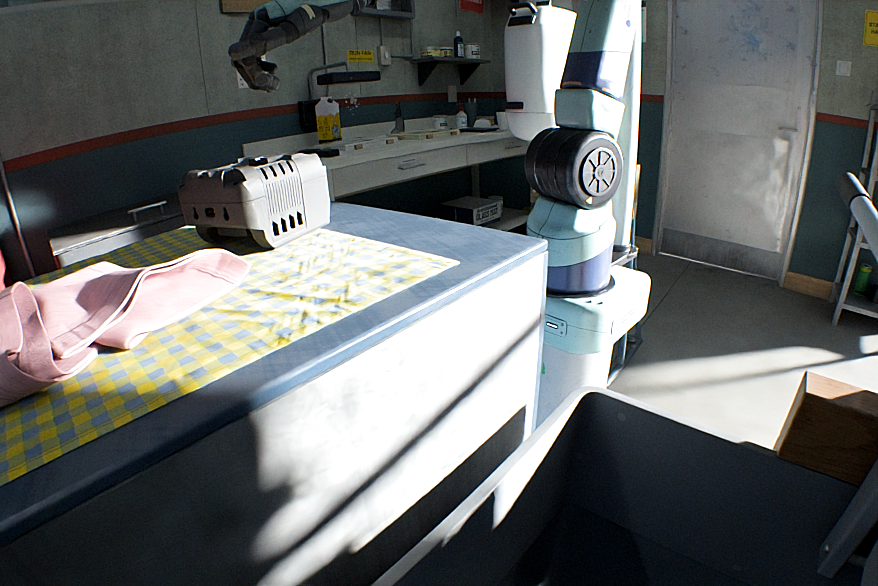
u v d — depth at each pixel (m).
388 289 0.345
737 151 2.465
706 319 2.179
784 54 2.035
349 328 0.293
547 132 0.666
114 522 0.180
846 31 1.694
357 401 0.294
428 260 0.398
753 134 2.356
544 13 1.092
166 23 1.603
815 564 0.351
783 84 2.111
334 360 0.270
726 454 0.398
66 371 0.238
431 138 2.292
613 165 0.629
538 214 0.708
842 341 1.857
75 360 0.255
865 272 1.954
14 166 1.319
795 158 2.226
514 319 0.428
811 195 2.177
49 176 1.439
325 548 0.307
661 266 2.874
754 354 1.846
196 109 1.845
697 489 0.434
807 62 1.962
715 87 2.405
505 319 0.414
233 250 0.465
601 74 0.582
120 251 0.506
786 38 1.988
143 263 0.452
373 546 0.352
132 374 0.248
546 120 1.215
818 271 2.286
